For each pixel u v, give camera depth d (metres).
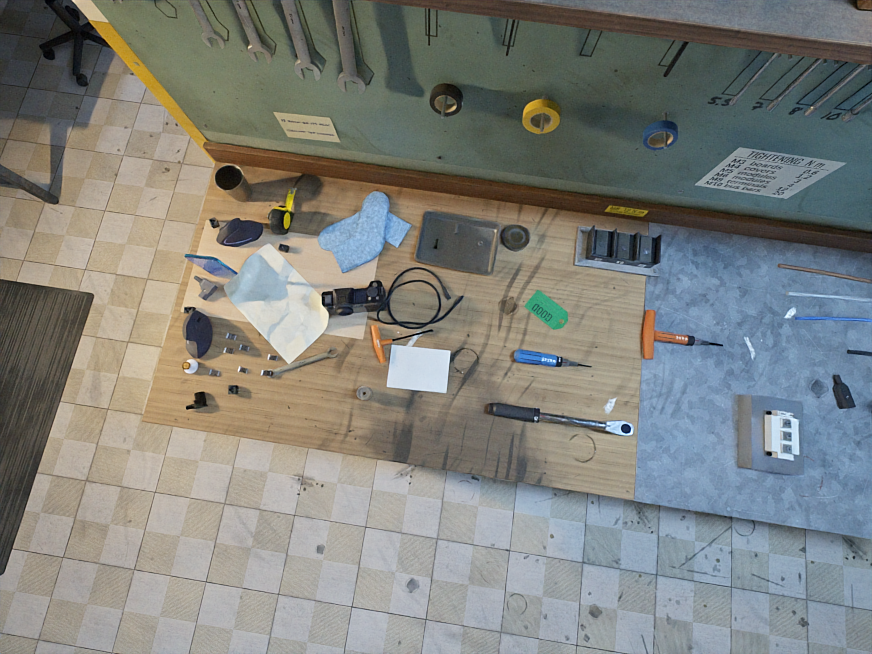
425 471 1.911
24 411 1.959
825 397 1.092
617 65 0.720
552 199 1.149
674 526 1.865
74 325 2.040
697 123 0.820
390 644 1.772
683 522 1.868
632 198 1.142
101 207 2.171
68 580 1.820
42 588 1.814
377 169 1.146
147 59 0.878
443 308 1.140
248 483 1.900
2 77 2.327
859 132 0.781
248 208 1.198
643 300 1.145
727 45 0.411
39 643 1.772
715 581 1.821
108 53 2.359
